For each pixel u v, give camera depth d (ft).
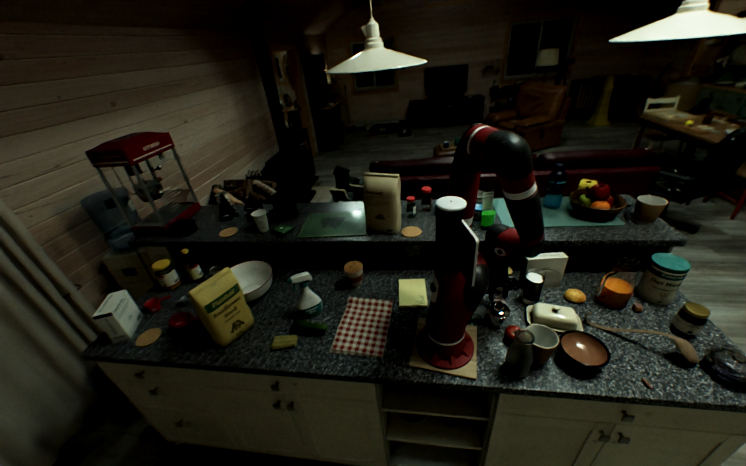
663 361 3.361
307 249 5.261
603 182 8.448
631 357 3.437
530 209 2.901
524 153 2.556
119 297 4.396
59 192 6.240
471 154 2.972
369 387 3.788
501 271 3.880
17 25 5.614
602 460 3.906
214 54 11.003
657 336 3.627
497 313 3.889
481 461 4.516
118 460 5.801
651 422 3.360
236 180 11.165
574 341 3.561
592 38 21.510
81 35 6.691
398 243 4.789
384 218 4.799
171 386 4.521
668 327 3.715
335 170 11.486
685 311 3.497
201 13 9.486
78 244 6.572
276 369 3.762
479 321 4.076
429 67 23.889
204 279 5.482
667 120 12.101
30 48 5.798
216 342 4.126
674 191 8.943
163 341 4.332
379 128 25.148
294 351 3.963
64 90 6.345
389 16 22.521
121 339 4.384
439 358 3.582
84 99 6.722
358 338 4.015
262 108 14.313
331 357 3.830
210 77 10.779
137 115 7.978
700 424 3.260
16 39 5.598
